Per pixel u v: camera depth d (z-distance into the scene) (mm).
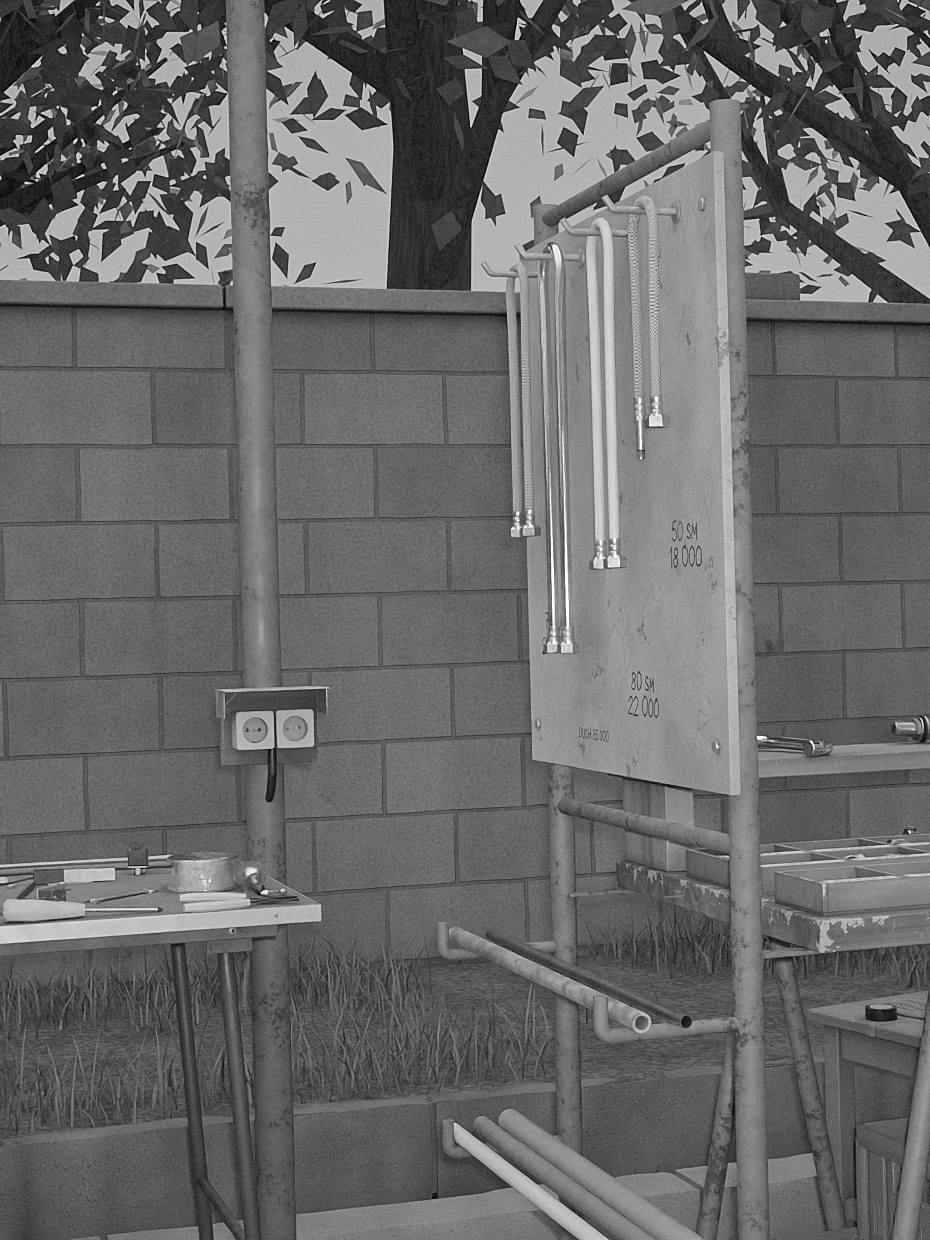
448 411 5559
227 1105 4012
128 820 5283
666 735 2296
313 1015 4895
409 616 5520
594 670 2503
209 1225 3061
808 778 5884
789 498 5873
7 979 4966
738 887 2162
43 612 5221
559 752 2628
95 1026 4791
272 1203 3137
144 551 5302
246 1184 2678
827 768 2663
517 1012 4864
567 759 2601
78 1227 3770
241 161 3138
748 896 2159
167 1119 3893
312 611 5438
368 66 7338
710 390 2161
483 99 6563
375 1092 4082
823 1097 4243
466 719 5567
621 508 2406
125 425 5289
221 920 2578
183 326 5337
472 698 5573
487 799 5584
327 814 5446
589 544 2508
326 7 6818
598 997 2116
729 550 2140
